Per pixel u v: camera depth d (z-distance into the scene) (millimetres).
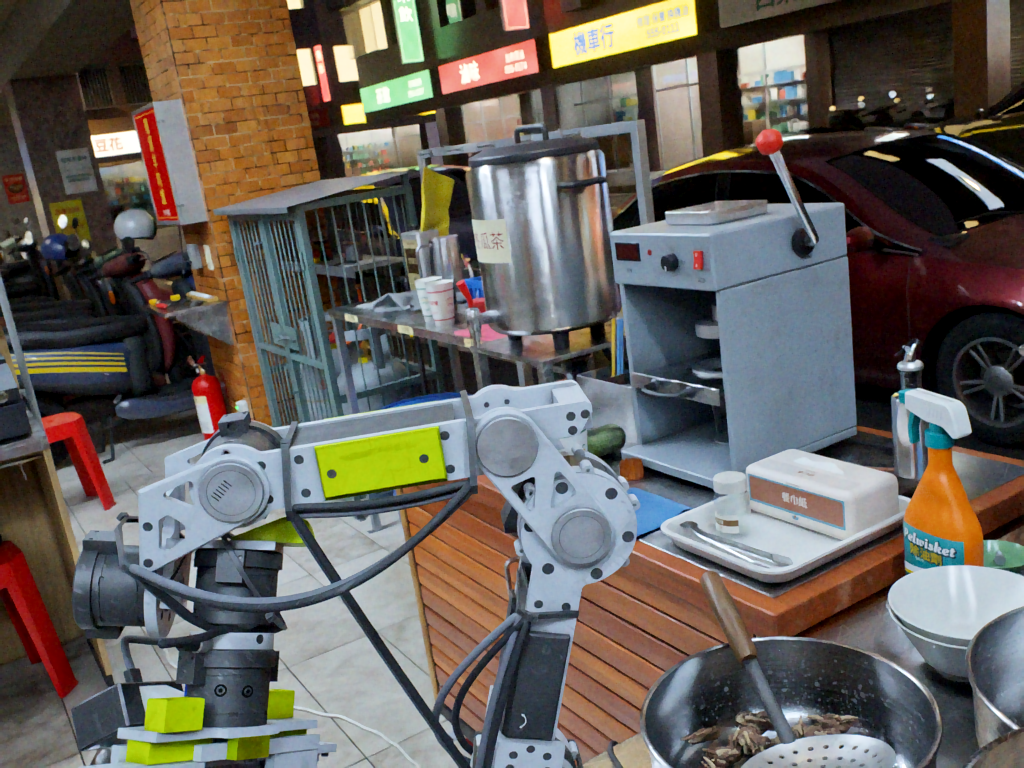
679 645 1416
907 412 1392
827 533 1355
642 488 1648
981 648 952
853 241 4651
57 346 5274
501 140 3279
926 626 1135
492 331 2805
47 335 5237
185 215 4589
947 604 1149
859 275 4904
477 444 649
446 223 3802
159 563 653
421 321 3169
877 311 4861
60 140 9577
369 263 4098
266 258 4230
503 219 1994
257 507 646
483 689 2088
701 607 1312
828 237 1594
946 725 1003
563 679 710
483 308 2963
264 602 606
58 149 9580
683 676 1007
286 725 701
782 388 1590
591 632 1627
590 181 1940
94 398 5621
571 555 676
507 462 654
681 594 1343
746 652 989
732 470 1570
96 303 7518
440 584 2141
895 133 5586
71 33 7170
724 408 1858
